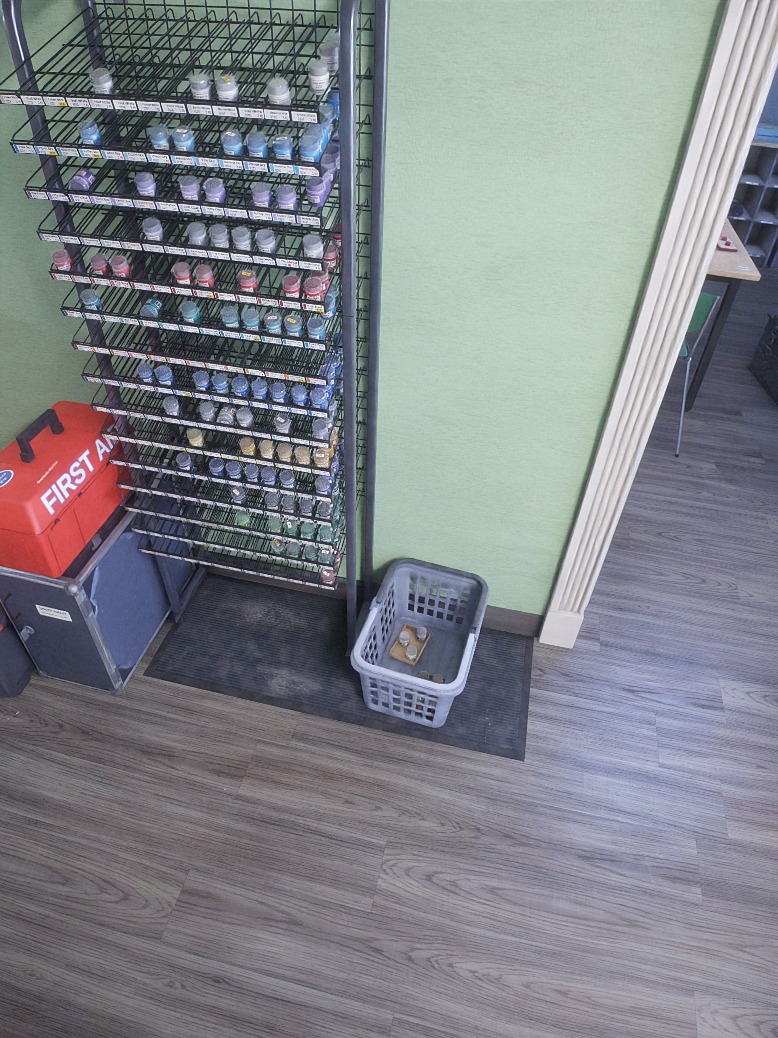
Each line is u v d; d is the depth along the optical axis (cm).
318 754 182.2
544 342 150.5
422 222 139.0
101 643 178.4
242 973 141.6
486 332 152.1
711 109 112.1
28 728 184.0
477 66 118.1
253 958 144.0
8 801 167.9
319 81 99.2
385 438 178.6
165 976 140.4
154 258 139.8
